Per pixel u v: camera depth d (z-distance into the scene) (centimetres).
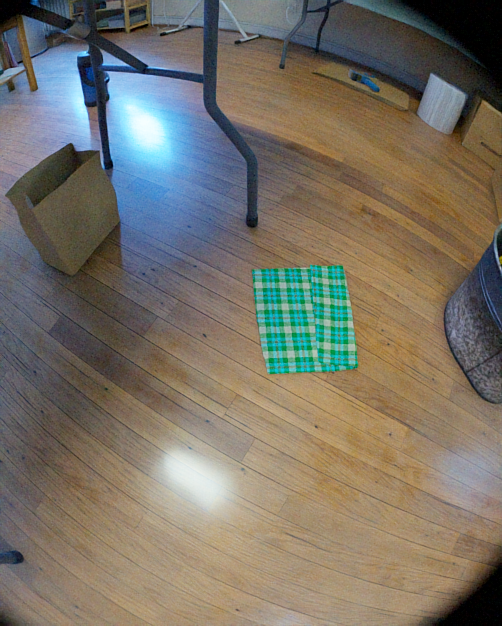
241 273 78.8
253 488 58.0
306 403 65.6
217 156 99.1
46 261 77.5
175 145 101.9
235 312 74.2
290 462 60.3
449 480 56.7
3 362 67.0
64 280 77.0
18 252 81.1
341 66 151.9
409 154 109.9
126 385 66.3
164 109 114.7
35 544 49.5
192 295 75.8
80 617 42.5
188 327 72.3
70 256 72.9
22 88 143.6
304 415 64.5
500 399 61.2
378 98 134.3
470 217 95.6
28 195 63.2
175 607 46.0
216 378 67.6
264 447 61.6
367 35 141.0
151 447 61.0
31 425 61.2
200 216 86.6
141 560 50.5
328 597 46.7
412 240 86.8
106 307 74.0
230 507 56.2
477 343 60.6
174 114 112.5
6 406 62.5
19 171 98.5
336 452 61.0
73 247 72.6
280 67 142.4
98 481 57.3
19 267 78.8
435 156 112.8
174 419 63.6
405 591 45.2
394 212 91.7
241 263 80.1
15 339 69.7
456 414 63.8
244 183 93.2
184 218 86.2
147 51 158.0
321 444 61.8
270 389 66.8
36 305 73.8
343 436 62.5
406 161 106.8
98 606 44.5
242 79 131.8
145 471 58.8
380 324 73.9
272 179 94.6
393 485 57.4
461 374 68.3
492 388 60.2
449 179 105.4
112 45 41.7
